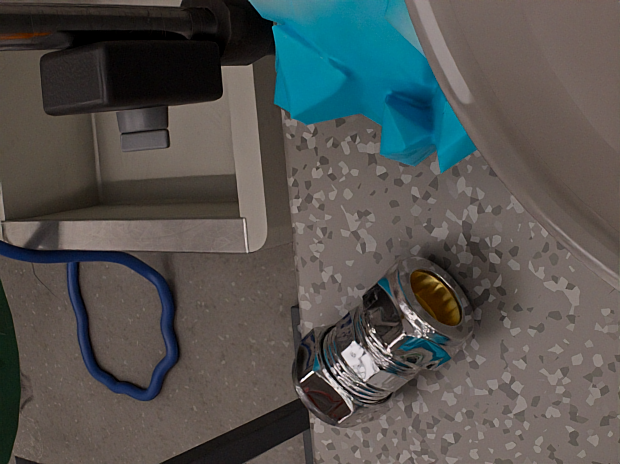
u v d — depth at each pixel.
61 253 1.417
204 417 1.574
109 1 1.484
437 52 0.083
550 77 0.089
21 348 1.854
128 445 1.705
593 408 0.205
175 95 0.538
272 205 1.112
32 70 1.441
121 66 0.503
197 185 1.434
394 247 0.229
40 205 1.463
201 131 1.412
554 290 0.206
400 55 0.167
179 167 1.450
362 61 0.170
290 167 0.243
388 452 0.240
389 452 0.240
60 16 0.487
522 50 0.088
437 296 0.218
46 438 1.859
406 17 0.157
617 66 0.103
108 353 1.692
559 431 0.211
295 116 0.186
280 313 1.439
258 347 1.476
